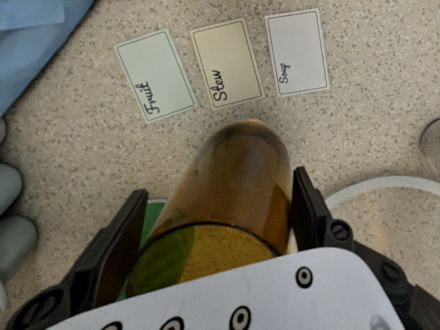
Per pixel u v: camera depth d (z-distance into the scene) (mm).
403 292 71
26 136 167
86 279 67
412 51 177
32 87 164
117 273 80
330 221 92
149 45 164
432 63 178
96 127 169
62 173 170
